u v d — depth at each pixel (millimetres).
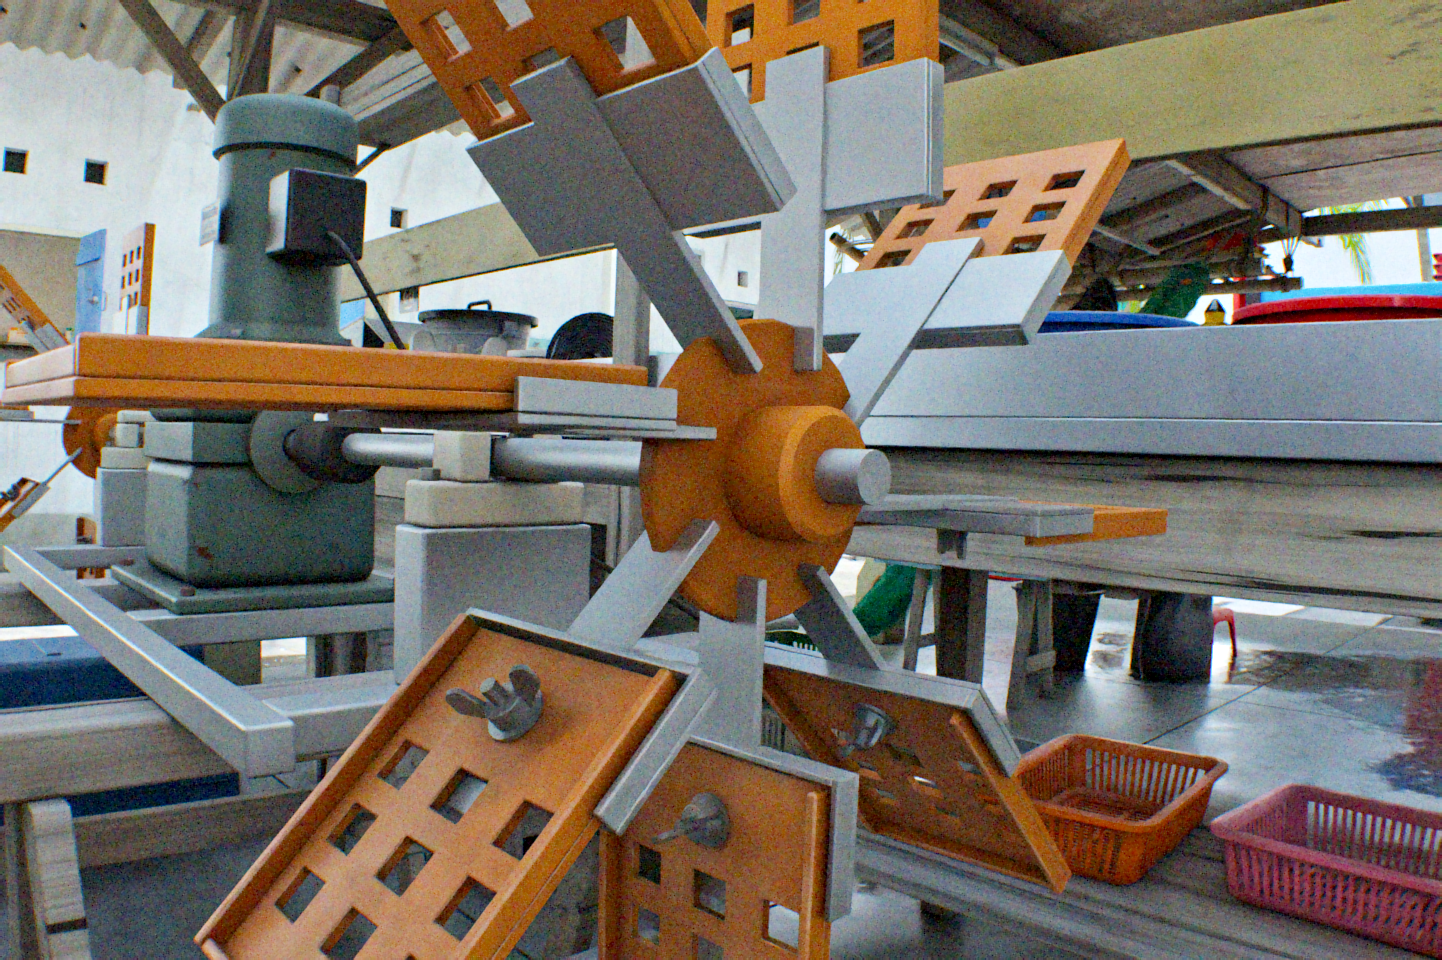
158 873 1747
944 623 1780
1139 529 659
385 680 799
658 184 433
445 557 647
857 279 660
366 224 6640
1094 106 1001
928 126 472
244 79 2416
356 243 963
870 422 1201
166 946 1483
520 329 2228
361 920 1654
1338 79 827
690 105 389
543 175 472
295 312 983
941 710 541
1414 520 807
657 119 405
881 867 1256
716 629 513
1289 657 4178
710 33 583
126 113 5538
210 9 2525
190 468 911
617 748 367
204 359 265
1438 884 930
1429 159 4513
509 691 422
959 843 669
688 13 378
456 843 385
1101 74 994
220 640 880
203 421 915
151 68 3018
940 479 1164
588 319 1711
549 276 7655
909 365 1162
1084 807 1474
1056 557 1058
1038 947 1639
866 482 467
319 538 984
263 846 1929
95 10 2663
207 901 1660
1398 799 2313
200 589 910
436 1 430
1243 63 889
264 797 1323
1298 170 4853
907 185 479
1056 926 1081
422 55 462
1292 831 1264
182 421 960
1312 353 848
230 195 973
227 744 562
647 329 1480
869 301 630
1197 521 950
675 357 1444
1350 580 846
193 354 263
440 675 478
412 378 308
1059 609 3874
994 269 585
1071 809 1211
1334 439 834
